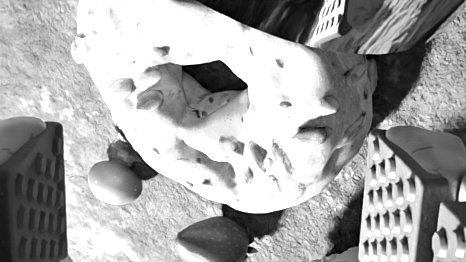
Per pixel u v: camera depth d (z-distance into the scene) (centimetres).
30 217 8.4
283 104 17.0
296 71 16.5
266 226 24.7
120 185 24.7
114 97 20.2
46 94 25.3
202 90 21.1
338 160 18.4
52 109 25.7
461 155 8.9
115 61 18.9
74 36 22.9
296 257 25.1
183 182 20.9
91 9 18.1
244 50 16.9
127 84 19.9
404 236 8.4
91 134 25.7
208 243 23.4
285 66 16.5
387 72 18.7
